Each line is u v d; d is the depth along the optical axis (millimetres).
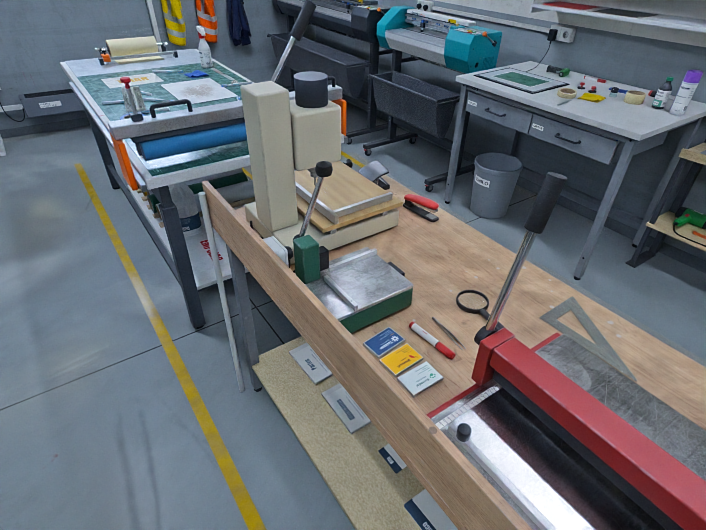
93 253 2852
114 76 2815
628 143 2231
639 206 2984
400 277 1162
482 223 3223
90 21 4172
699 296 2628
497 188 3105
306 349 1988
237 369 1946
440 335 1112
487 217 3264
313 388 1838
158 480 1718
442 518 1449
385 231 1483
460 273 1312
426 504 1482
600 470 760
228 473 1741
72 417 1927
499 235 3102
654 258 2917
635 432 719
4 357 2180
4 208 3257
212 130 1898
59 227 3078
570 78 2900
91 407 1966
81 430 1880
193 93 2583
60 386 2051
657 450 696
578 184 3278
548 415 816
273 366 1925
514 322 1154
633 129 2196
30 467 1756
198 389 2046
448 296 1230
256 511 1633
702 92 2524
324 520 1612
